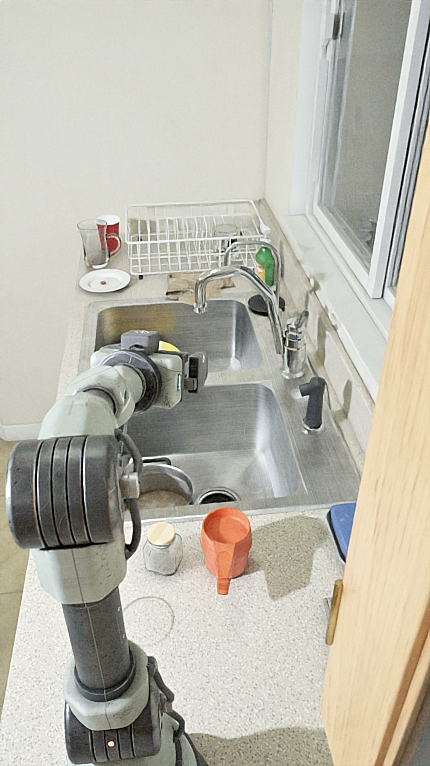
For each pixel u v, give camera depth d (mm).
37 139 1909
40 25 1733
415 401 175
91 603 387
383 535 211
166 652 846
